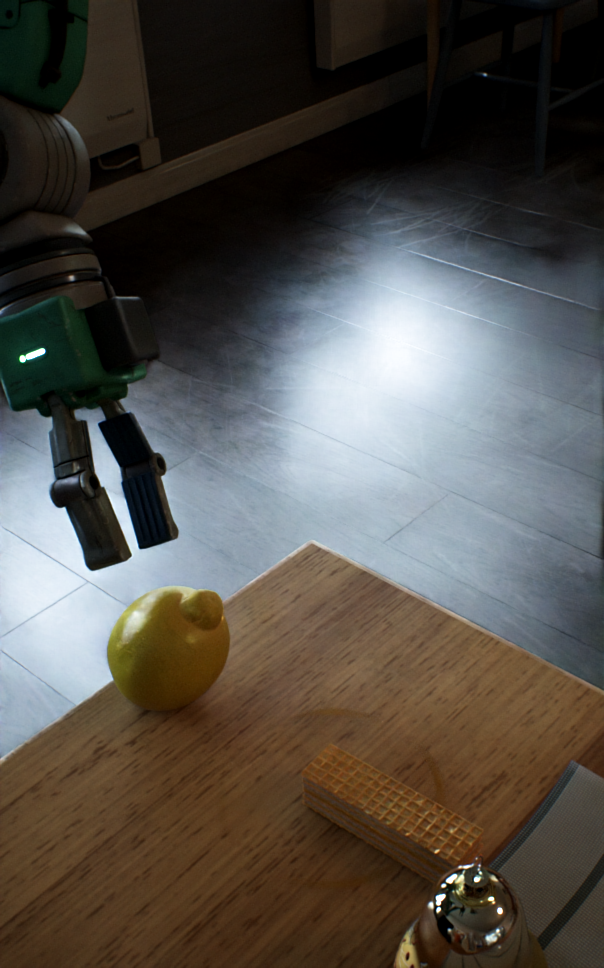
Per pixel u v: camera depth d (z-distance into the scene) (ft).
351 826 1.987
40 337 2.069
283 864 1.956
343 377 8.120
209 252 9.924
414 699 2.247
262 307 9.045
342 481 7.103
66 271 2.096
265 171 11.411
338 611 2.462
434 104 11.423
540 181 10.868
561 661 5.768
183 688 2.135
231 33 10.859
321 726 2.201
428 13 11.818
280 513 6.865
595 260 9.447
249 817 2.038
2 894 1.937
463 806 2.036
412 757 2.130
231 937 1.851
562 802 2.030
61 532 6.813
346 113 12.354
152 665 2.108
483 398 7.807
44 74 2.065
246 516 6.856
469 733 2.171
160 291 9.354
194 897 1.913
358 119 12.529
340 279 9.384
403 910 1.876
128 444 2.282
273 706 2.249
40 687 5.788
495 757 2.122
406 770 2.106
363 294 9.148
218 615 2.131
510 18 11.739
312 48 11.700
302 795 2.071
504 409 7.683
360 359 8.314
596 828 1.984
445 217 10.298
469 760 2.119
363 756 2.137
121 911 1.899
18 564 6.590
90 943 1.855
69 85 2.166
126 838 2.015
